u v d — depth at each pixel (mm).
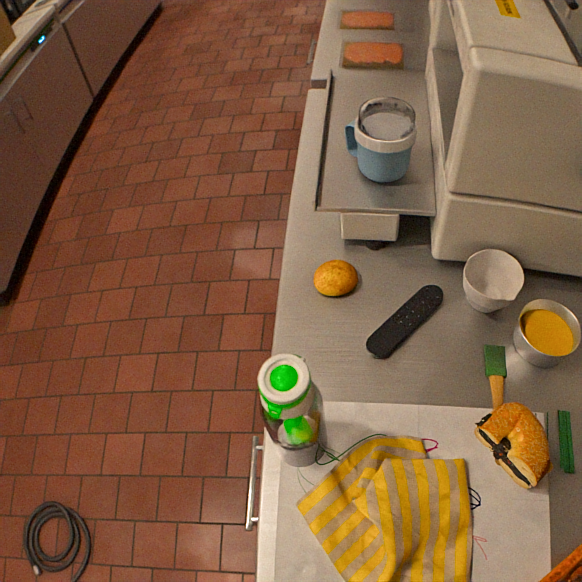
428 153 850
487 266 880
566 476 857
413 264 924
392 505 783
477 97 527
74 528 1709
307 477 847
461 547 827
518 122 560
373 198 824
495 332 901
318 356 885
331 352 887
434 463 826
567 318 864
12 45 1210
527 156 623
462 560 816
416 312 889
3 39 1148
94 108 2133
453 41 773
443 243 848
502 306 856
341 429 862
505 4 514
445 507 817
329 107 873
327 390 874
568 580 813
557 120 544
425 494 809
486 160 642
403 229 939
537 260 869
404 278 917
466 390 880
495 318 907
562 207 721
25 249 1920
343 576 806
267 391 619
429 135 860
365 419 866
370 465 817
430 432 864
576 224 755
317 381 877
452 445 861
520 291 919
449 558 823
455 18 537
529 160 630
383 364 885
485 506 844
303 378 619
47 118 1674
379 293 910
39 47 1387
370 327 897
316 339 891
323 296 907
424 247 932
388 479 796
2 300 1841
